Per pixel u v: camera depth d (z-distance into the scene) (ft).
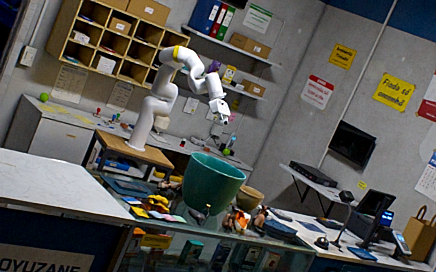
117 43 15.780
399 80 16.879
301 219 14.376
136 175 16.536
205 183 11.482
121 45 15.637
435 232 15.188
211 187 11.481
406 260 14.854
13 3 30.755
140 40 15.606
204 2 16.635
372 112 17.282
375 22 17.779
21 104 15.307
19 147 14.959
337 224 14.816
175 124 17.923
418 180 15.948
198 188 11.540
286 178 18.951
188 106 17.897
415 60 16.660
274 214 13.758
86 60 15.226
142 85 16.012
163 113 13.698
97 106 16.501
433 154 15.794
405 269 14.265
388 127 16.843
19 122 15.201
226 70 17.620
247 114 19.107
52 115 14.619
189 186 11.647
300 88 19.240
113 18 15.025
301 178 17.000
